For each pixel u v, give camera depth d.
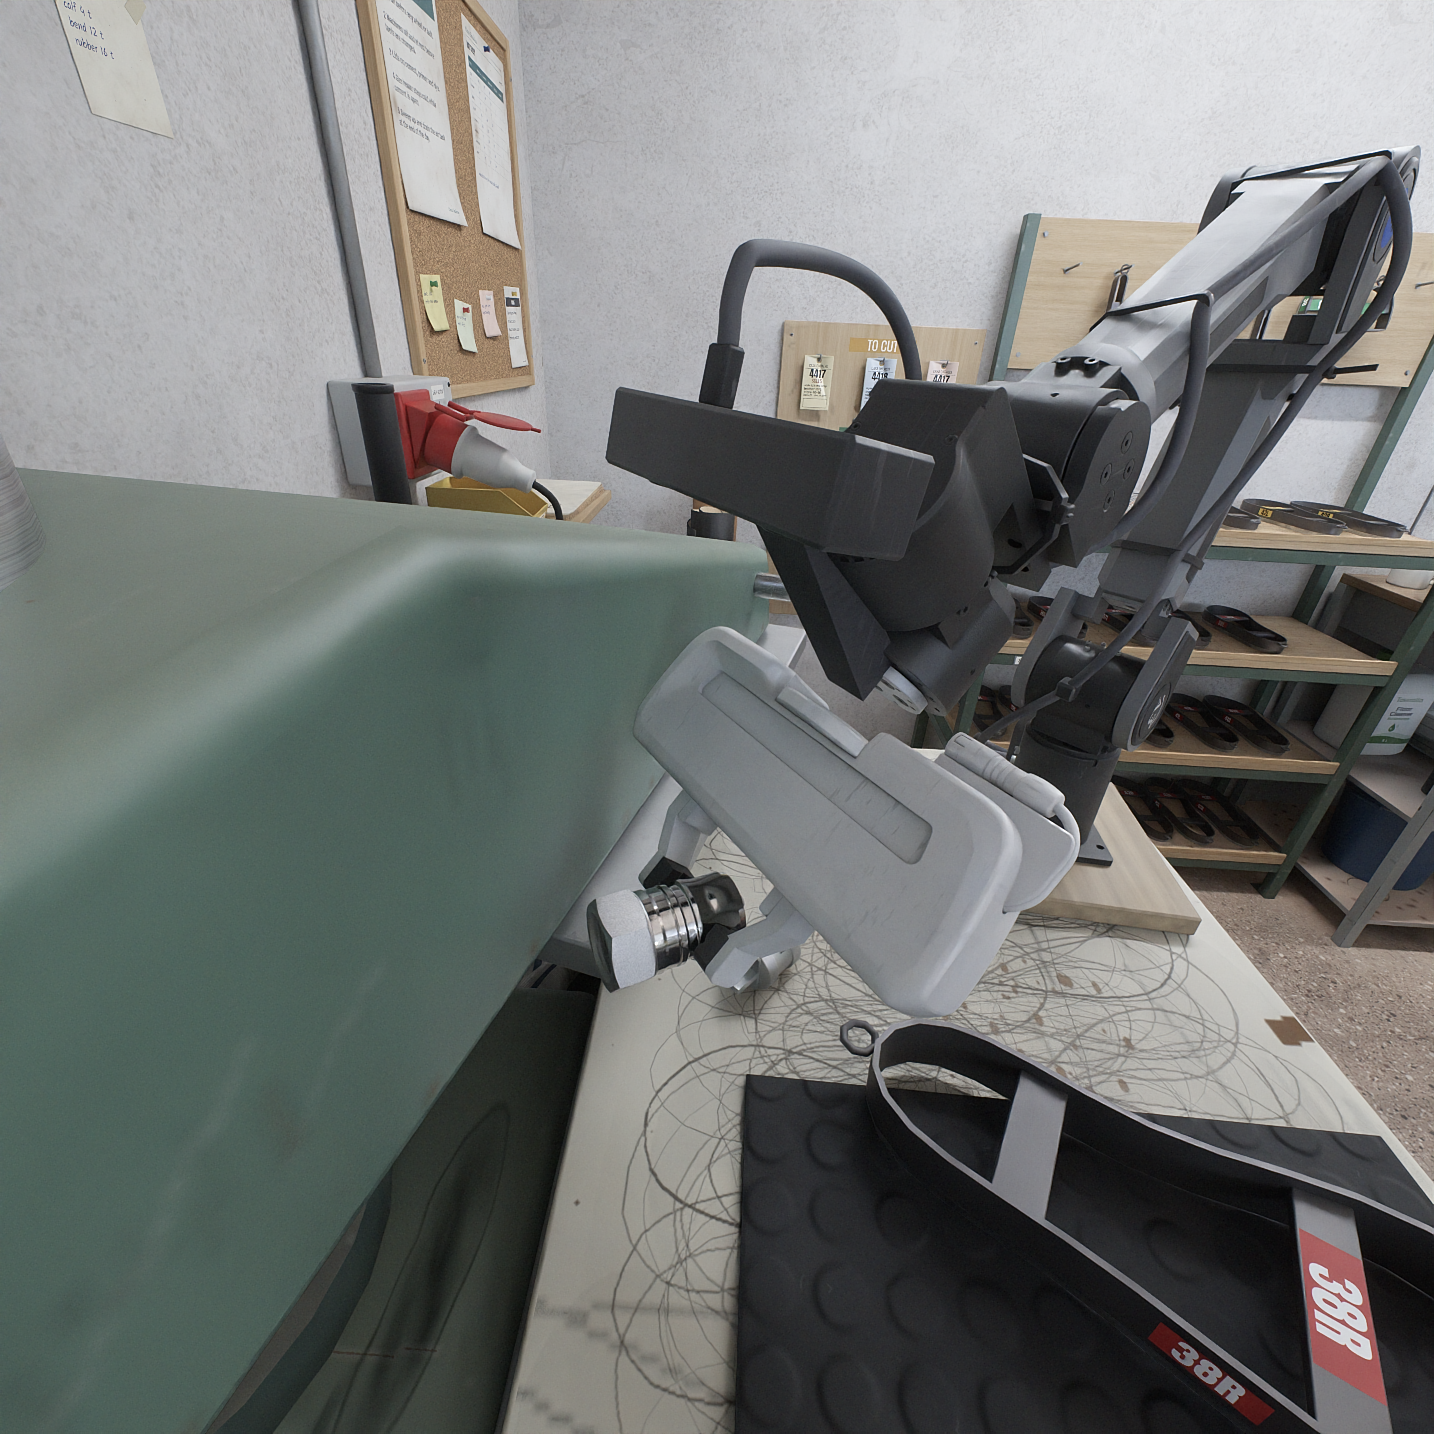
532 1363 0.252
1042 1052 0.374
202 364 0.633
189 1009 0.146
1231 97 1.382
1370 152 0.335
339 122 0.816
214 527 0.205
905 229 1.514
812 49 1.379
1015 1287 0.275
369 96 0.874
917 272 1.551
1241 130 1.406
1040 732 0.483
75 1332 0.135
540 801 0.284
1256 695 1.976
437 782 0.214
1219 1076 0.366
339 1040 0.193
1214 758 1.703
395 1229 0.330
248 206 0.678
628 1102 0.340
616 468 1.791
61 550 0.192
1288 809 2.124
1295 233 0.297
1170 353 0.289
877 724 2.121
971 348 1.606
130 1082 0.136
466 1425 0.272
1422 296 1.491
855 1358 0.253
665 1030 0.376
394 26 0.902
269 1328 0.187
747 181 1.487
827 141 1.447
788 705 0.275
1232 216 0.348
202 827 0.141
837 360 1.632
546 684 0.270
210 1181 0.159
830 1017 0.388
